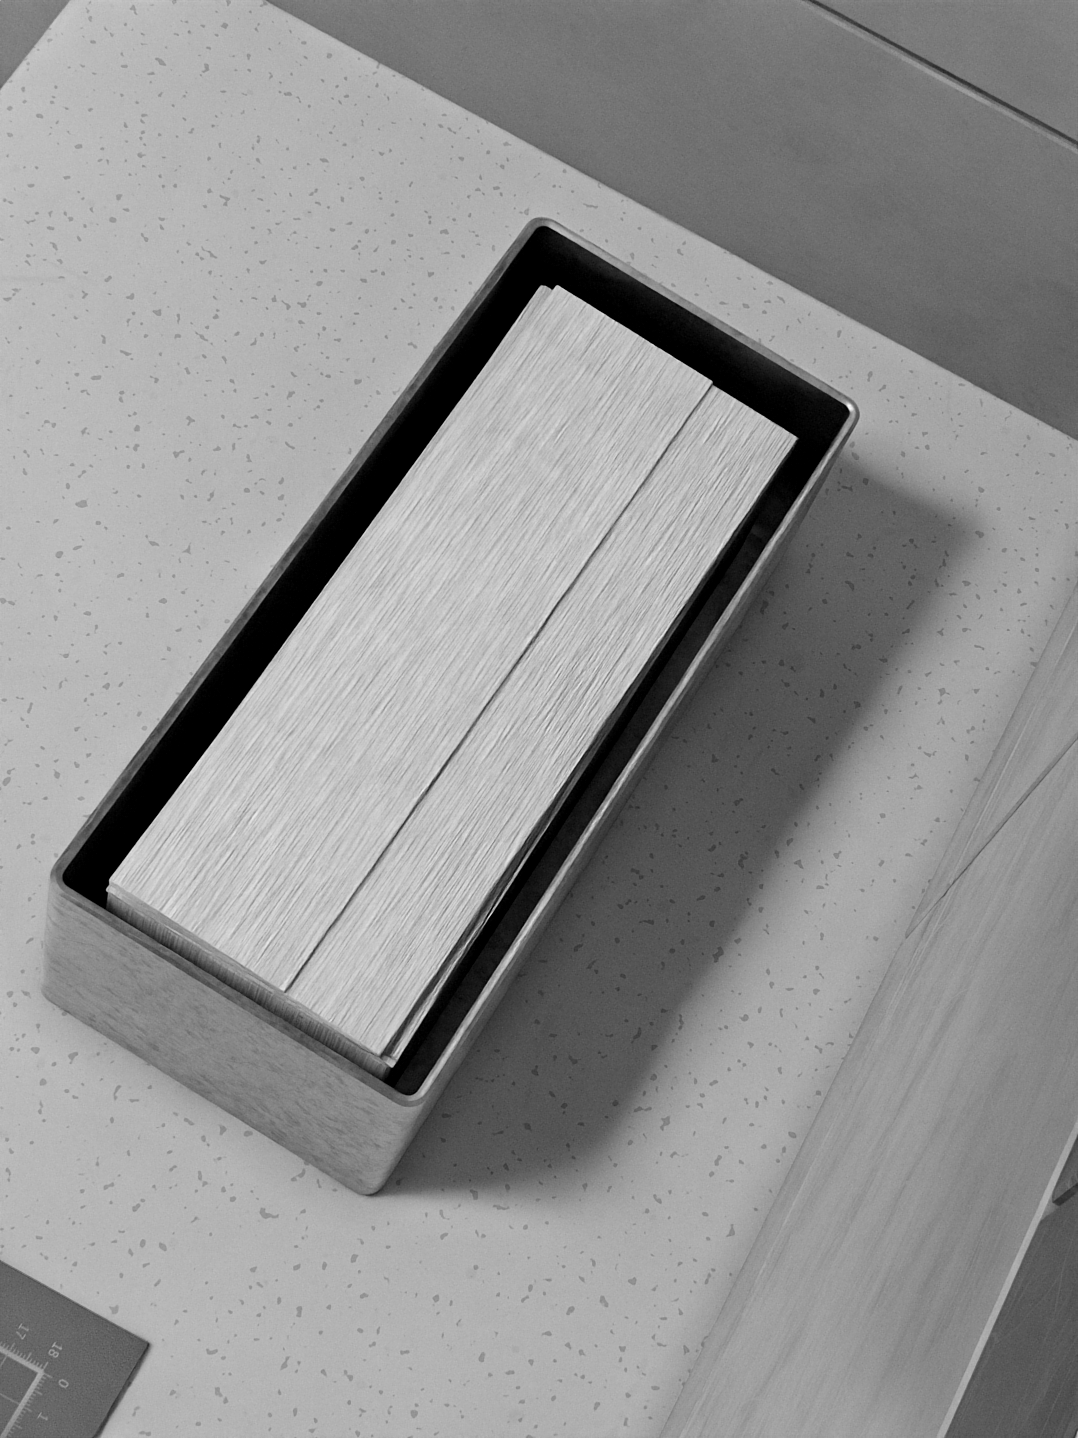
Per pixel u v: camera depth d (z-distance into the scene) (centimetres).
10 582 85.9
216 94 94.2
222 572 87.3
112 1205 79.1
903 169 98.9
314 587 84.2
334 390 90.6
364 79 95.5
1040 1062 54.0
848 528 92.1
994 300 102.2
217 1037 75.9
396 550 80.0
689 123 102.0
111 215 91.6
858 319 106.5
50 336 89.4
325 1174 80.5
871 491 92.8
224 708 81.8
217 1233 79.3
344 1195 80.4
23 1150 79.2
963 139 96.4
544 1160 81.9
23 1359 76.8
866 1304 58.3
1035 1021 56.8
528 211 94.6
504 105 105.9
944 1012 69.8
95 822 74.3
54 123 92.5
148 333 90.1
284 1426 77.6
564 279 86.0
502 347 83.7
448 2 102.7
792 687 89.5
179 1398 77.4
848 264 104.2
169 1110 80.4
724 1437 67.4
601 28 100.1
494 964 83.5
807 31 95.6
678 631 83.4
